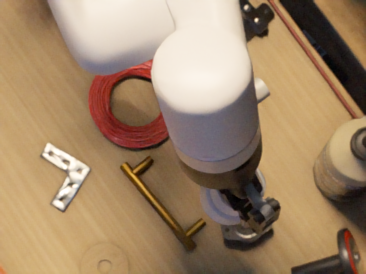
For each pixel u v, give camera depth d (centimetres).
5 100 128.5
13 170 126.9
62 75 129.1
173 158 127.2
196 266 124.7
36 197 126.3
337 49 132.3
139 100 128.5
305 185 126.5
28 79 129.0
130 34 79.7
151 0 79.4
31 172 126.8
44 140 127.6
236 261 124.8
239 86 76.7
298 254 125.0
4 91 128.7
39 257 124.9
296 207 126.0
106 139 127.6
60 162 126.6
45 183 126.6
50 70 129.2
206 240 125.3
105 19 79.3
